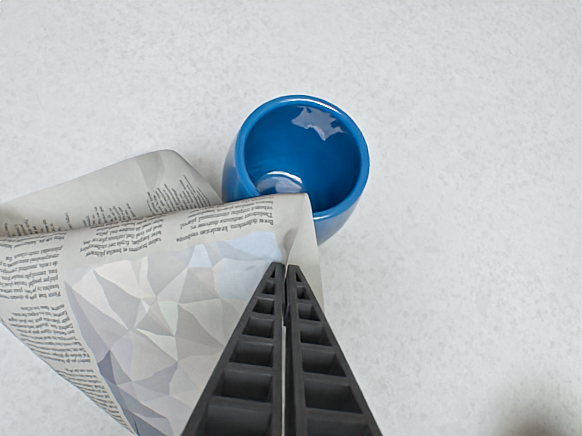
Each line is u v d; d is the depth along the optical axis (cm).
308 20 35.5
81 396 24.4
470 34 38.6
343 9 36.6
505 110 36.7
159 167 24.2
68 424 23.9
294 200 17.9
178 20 33.2
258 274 18.6
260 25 34.5
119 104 30.2
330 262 29.7
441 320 29.9
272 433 9.2
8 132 28.1
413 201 32.3
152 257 18.2
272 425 9.4
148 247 18.3
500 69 38.0
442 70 36.6
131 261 18.3
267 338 12.5
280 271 16.9
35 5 31.3
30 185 27.4
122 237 18.8
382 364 28.2
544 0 42.0
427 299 30.2
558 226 34.2
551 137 36.8
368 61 35.4
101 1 32.4
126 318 18.8
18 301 19.7
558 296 32.3
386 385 27.9
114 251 18.6
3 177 27.2
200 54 32.6
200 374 19.8
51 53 30.4
